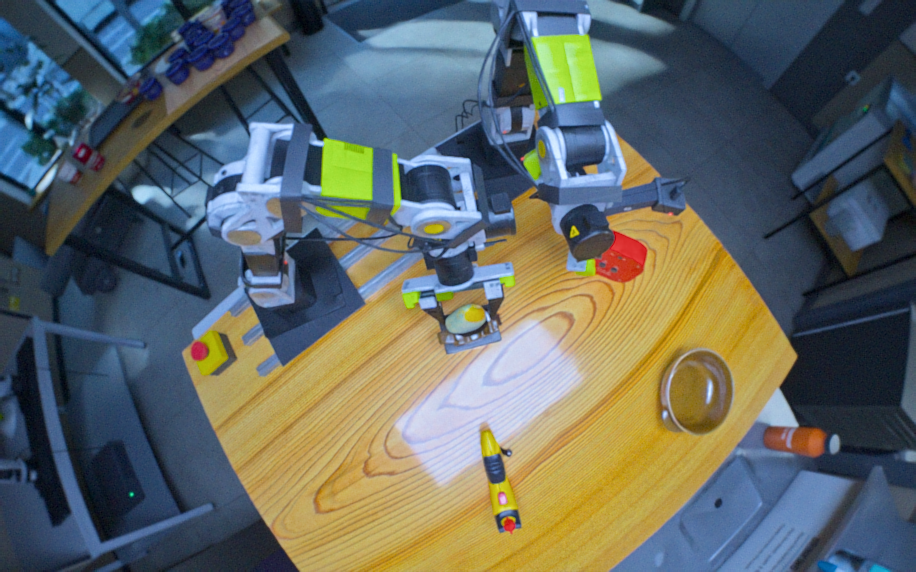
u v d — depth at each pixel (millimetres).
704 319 550
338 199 256
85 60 1178
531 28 261
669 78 1771
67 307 1726
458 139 642
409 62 1915
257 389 583
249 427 566
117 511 1011
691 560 529
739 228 1468
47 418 713
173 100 735
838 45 997
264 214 259
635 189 368
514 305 587
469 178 361
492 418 543
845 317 923
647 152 1618
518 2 240
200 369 546
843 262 996
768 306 1349
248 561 732
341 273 598
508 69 382
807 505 439
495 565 477
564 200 320
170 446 1407
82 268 1472
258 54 764
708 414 488
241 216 253
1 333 717
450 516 506
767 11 1330
